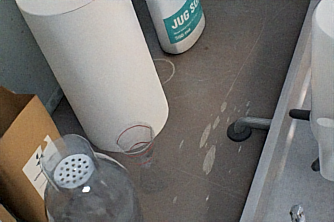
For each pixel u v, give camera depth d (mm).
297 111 673
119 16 641
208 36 875
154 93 741
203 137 751
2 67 736
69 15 605
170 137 764
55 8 611
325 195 645
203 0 935
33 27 636
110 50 651
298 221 475
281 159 686
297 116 673
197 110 783
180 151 744
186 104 795
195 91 807
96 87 680
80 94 694
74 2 610
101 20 623
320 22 542
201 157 730
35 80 800
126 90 697
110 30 637
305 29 766
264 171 637
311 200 645
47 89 827
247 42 847
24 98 655
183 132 764
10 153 627
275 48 825
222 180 700
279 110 687
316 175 664
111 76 674
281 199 655
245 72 808
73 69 662
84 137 800
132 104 714
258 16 878
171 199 700
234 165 710
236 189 687
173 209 690
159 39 857
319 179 660
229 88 796
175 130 770
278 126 672
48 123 669
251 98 775
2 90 672
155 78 744
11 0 738
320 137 541
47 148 675
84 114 727
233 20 886
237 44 849
